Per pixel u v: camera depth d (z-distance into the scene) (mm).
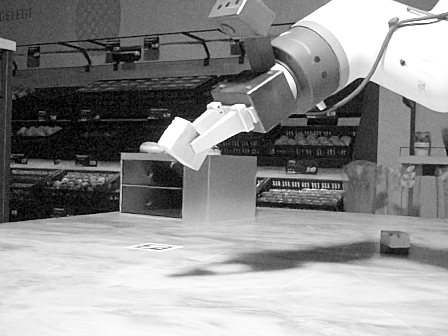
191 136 701
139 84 5144
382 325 574
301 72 738
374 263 937
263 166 4481
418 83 727
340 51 755
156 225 1388
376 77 780
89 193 4674
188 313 599
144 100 4966
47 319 562
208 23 5207
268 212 1838
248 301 658
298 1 4837
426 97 730
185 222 1473
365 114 4199
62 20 5947
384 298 692
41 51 6067
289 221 1573
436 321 595
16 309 595
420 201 4343
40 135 5222
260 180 4407
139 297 662
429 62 711
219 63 5099
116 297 659
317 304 653
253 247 1075
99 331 528
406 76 736
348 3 789
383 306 652
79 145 5006
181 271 824
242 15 696
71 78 5825
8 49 1914
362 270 872
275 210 1923
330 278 804
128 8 5589
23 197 5022
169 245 1069
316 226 1467
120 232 1238
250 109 710
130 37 5025
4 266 823
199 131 746
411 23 739
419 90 731
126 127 4987
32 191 4958
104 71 5646
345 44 759
